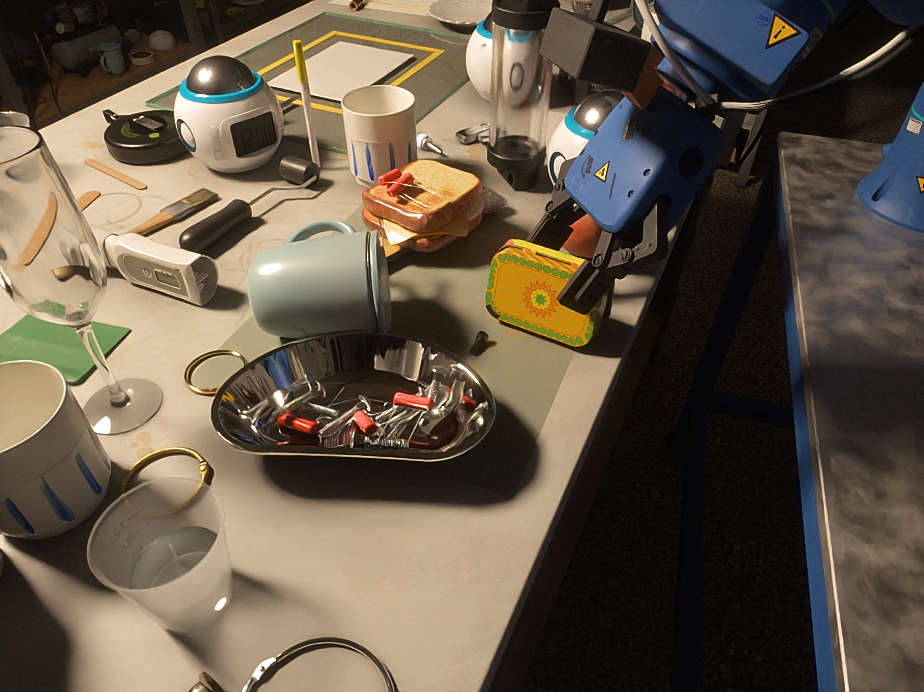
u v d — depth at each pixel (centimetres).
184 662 37.5
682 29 43.2
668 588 131.5
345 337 52.1
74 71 276.7
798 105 300.0
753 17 41.4
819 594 51.9
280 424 49.4
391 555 42.4
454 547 42.9
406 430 49.7
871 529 52.5
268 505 45.1
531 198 74.5
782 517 143.5
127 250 59.3
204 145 73.5
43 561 42.0
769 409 138.6
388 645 38.3
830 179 93.2
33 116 245.0
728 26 41.9
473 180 65.3
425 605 40.0
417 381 52.0
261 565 41.9
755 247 114.4
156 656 37.7
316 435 49.3
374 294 51.3
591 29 41.2
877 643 46.0
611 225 49.0
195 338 57.2
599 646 123.2
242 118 72.5
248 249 66.9
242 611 39.7
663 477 151.0
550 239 57.8
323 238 53.8
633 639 124.1
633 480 150.3
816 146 100.5
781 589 131.5
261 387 49.9
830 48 353.6
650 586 131.8
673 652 104.3
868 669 44.7
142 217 71.1
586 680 118.8
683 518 120.2
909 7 37.4
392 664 37.5
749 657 121.9
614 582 132.4
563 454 48.4
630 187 48.2
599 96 66.4
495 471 47.2
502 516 44.6
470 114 90.5
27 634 38.6
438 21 118.7
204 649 38.0
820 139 102.2
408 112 70.6
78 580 41.0
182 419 50.6
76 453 41.2
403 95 74.4
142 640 38.4
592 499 125.4
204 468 46.6
